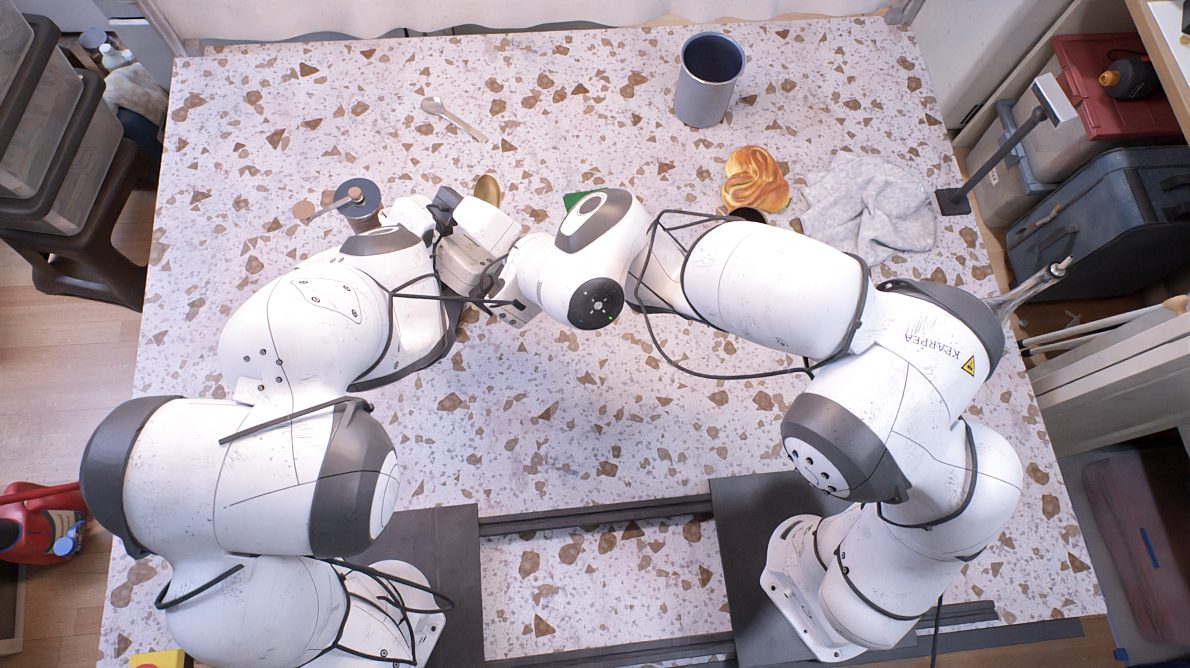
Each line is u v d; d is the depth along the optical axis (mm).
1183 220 1742
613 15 1548
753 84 1541
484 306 984
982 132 2361
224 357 535
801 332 584
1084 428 1610
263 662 553
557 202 1411
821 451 563
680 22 2567
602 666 1090
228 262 1327
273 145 1422
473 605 1106
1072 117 1132
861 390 568
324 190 1392
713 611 1156
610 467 1230
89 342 2029
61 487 1673
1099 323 1824
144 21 1948
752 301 611
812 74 1560
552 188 1422
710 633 1133
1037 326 2210
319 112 1456
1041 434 1293
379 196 1056
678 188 1438
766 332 613
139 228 2164
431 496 1196
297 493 491
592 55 1546
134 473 484
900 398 560
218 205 1368
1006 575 1201
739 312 628
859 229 1405
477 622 1097
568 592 1154
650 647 1103
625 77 1530
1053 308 2235
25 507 1676
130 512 490
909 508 632
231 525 489
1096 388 1297
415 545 1132
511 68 1522
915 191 1391
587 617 1142
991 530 610
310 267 628
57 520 1749
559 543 1180
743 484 1195
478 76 1509
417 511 1151
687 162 1461
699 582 1170
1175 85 1549
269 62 1493
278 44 1510
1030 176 2077
